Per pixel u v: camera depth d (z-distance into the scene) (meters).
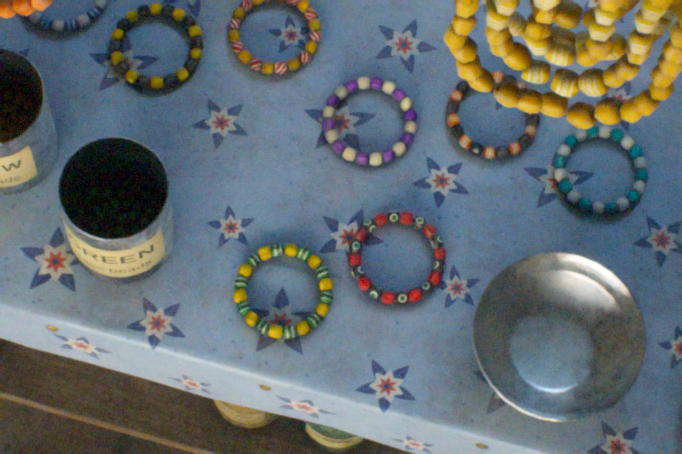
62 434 1.952
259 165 1.233
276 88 1.254
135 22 1.268
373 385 1.181
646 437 1.177
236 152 1.235
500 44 0.507
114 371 1.671
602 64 1.274
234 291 1.195
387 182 1.233
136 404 1.660
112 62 1.256
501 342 1.187
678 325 1.206
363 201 1.227
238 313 1.194
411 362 1.188
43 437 1.950
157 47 1.261
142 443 1.953
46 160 1.203
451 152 1.243
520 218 1.228
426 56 1.269
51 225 1.210
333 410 1.201
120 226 1.189
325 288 1.195
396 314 1.199
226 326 1.190
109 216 1.195
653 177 1.244
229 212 1.219
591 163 1.246
